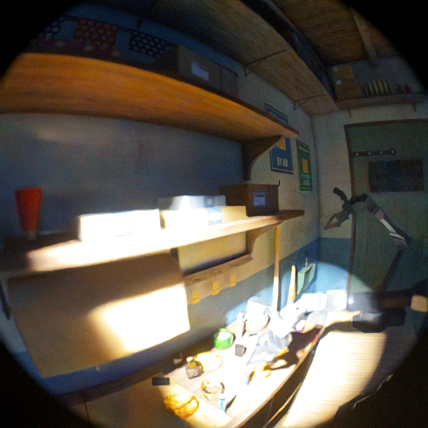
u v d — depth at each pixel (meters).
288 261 1.287
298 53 0.877
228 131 0.756
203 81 0.475
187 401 0.415
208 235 0.441
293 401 0.793
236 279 0.916
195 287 0.751
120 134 0.555
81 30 0.403
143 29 0.564
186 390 0.477
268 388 0.461
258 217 0.610
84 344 0.299
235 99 0.510
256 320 0.805
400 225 1.208
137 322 0.386
